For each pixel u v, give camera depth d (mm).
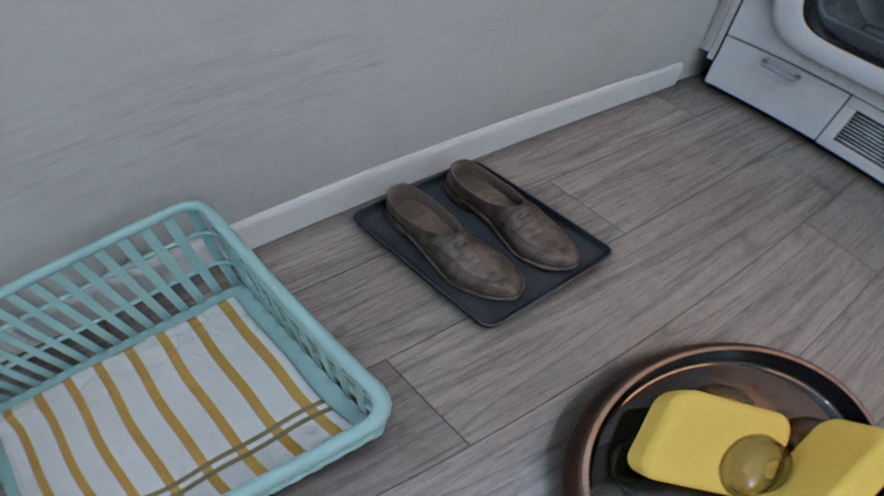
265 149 705
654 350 735
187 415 621
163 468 568
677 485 552
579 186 963
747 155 1040
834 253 859
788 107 1057
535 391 695
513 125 985
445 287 806
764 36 985
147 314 768
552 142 1049
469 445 642
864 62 810
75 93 467
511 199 898
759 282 816
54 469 552
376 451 635
